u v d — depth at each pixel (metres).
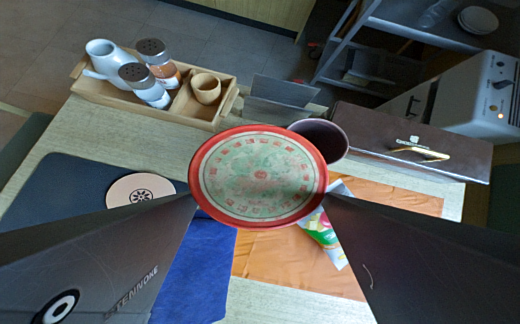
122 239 0.051
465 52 0.651
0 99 0.954
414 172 0.281
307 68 1.176
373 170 0.301
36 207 0.240
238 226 0.091
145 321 0.062
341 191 0.245
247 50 1.159
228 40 1.159
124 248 0.051
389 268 0.053
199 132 0.285
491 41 0.670
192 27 1.152
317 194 0.098
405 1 0.666
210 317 0.222
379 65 1.015
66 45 1.047
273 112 0.252
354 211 0.072
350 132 0.242
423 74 1.023
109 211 0.060
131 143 0.272
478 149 0.257
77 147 0.263
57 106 0.976
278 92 0.261
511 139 0.524
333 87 1.167
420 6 0.669
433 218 0.052
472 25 0.657
